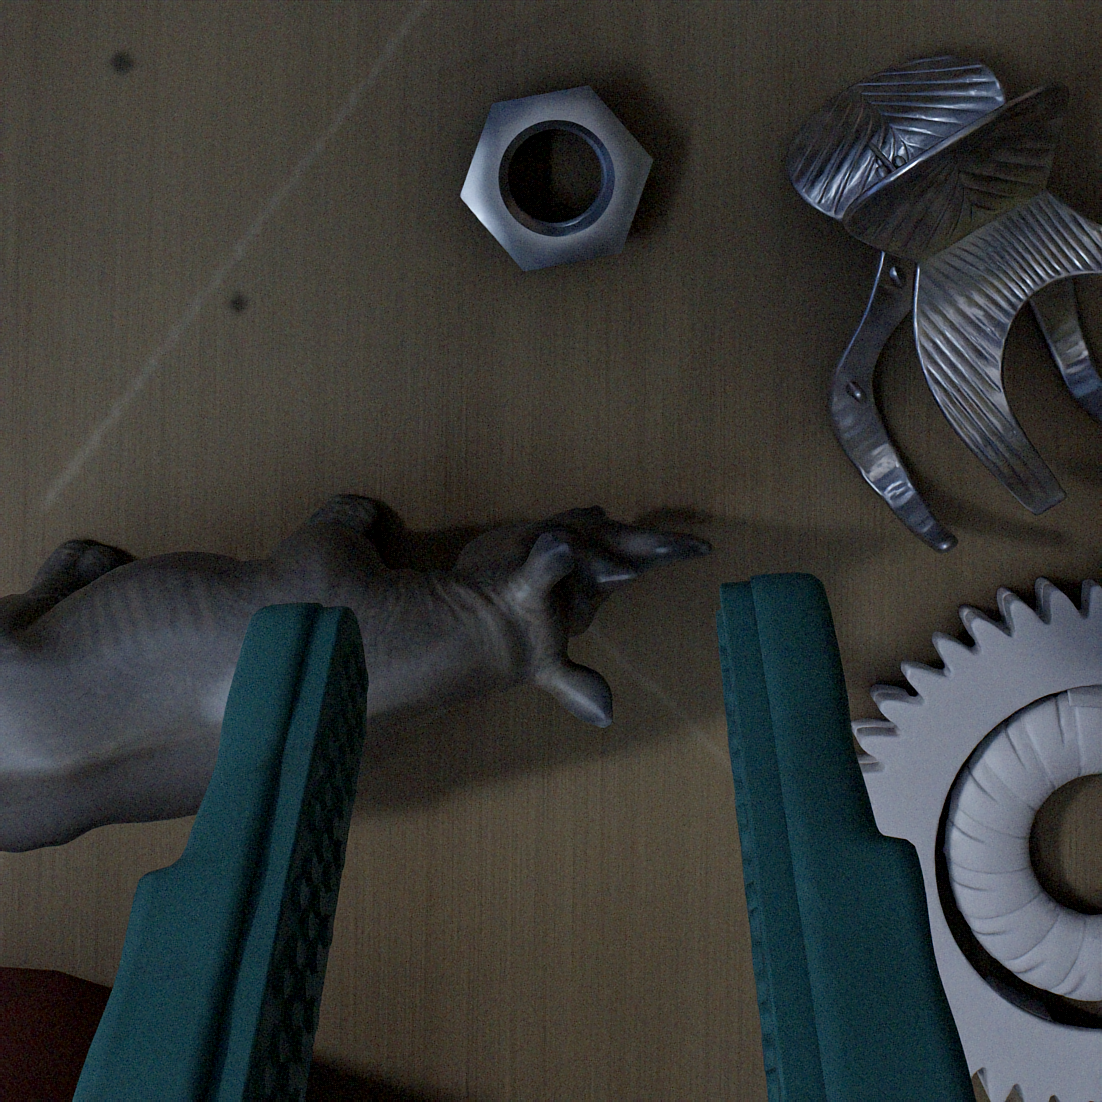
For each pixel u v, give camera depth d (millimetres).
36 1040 250
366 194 279
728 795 272
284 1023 126
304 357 278
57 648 225
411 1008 271
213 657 223
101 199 280
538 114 263
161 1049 117
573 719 273
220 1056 117
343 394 277
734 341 277
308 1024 132
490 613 226
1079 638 264
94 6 282
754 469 275
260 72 281
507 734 273
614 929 271
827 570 274
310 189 280
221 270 279
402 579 233
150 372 278
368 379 277
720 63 280
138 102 281
